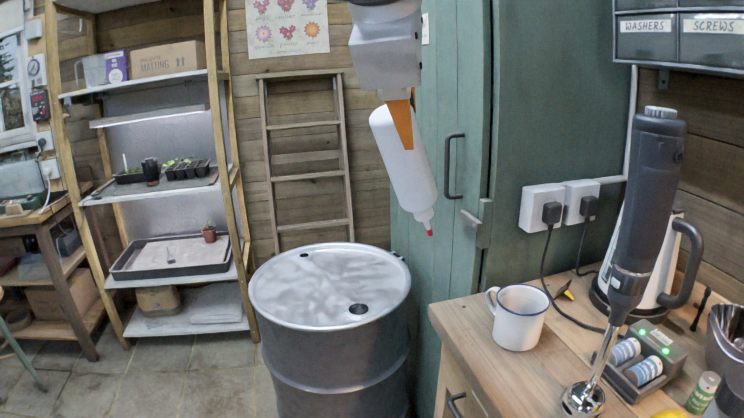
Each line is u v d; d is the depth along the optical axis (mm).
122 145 1770
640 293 317
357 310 931
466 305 662
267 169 1820
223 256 1751
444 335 607
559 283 699
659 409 356
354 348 876
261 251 2153
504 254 722
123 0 1422
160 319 1782
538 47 603
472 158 703
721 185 488
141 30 1629
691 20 391
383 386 974
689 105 541
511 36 586
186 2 1645
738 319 393
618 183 748
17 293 1654
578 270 704
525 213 676
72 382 1353
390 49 267
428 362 1076
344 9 1844
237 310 1823
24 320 1448
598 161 712
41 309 1533
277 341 903
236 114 1890
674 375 392
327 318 900
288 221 2135
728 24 329
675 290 588
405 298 984
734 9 310
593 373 377
